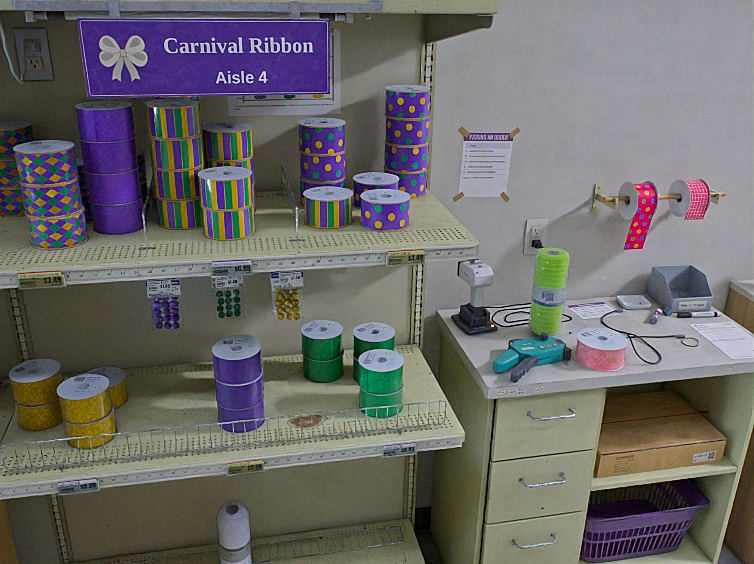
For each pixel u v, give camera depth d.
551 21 1.996
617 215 2.278
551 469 2.022
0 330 1.879
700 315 2.236
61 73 1.672
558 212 2.231
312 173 1.703
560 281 2.007
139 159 1.661
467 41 1.970
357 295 2.050
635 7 2.029
